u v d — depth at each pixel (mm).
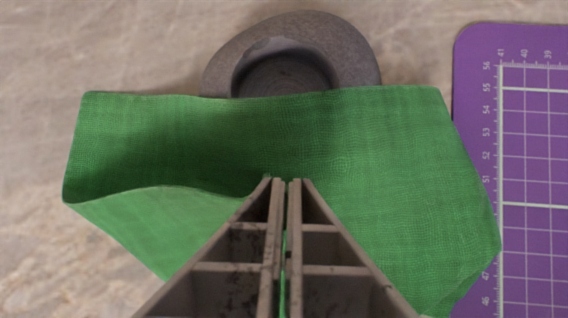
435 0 207
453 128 182
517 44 198
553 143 191
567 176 189
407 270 173
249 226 90
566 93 194
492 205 188
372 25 206
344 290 78
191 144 188
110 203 163
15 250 196
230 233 90
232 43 175
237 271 77
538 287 182
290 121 160
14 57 210
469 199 174
